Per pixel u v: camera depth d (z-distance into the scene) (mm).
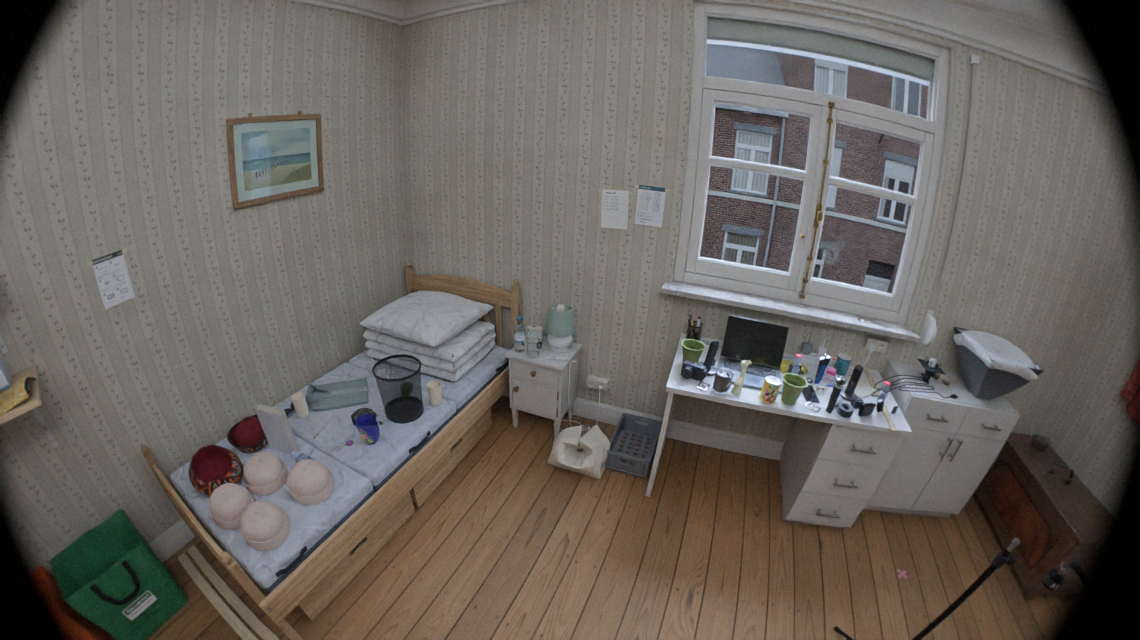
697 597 1449
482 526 1819
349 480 1467
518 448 2382
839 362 1793
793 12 1451
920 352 1713
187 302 1359
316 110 1814
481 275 2620
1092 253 1036
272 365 1884
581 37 1856
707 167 1931
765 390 1594
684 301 2179
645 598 1464
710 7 1601
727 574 1547
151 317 1189
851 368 1864
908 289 1691
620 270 2258
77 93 683
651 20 1697
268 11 1315
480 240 2529
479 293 2613
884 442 1425
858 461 1503
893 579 1319
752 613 1335
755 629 1259
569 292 2425
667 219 2059
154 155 1062
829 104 1546
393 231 2648
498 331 2667
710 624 1315
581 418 2686
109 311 993
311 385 1974
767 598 1394
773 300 1991
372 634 1200
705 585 1504
